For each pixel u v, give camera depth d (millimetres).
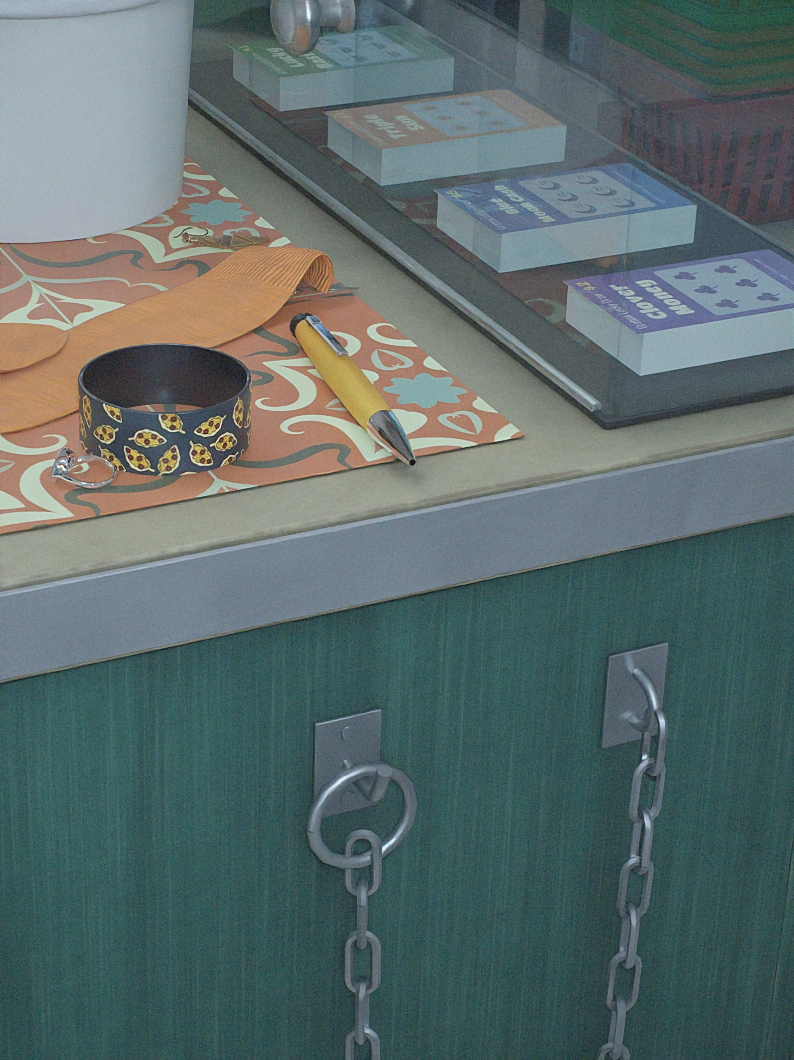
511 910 1052
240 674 934
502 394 996
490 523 926
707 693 1048
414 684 974
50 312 1050
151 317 1043
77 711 908
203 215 1157
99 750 920
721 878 1101
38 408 961
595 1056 1115
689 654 1033
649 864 1047
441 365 1019
